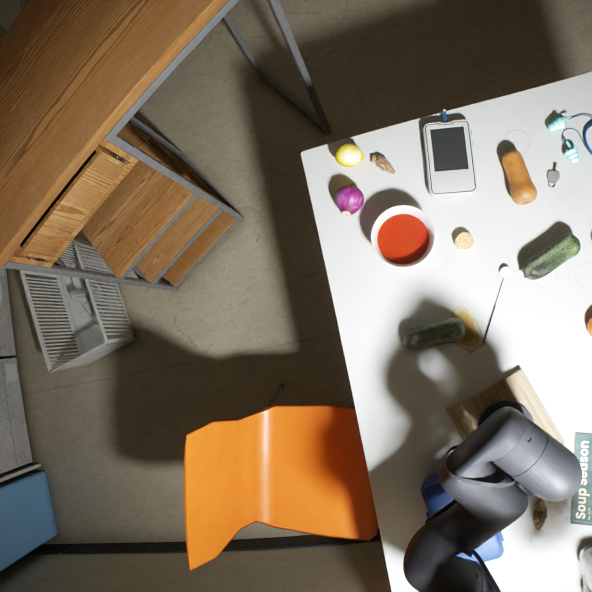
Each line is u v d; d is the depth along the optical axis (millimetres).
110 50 957
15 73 1040
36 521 1996
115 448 2023
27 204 998
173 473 1932
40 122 1004
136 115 2093
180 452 1927
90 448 2064
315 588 1336
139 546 1915
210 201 1576
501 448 626
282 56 1896
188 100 2015
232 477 1233
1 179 1030
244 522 1269
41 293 2198
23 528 1918
